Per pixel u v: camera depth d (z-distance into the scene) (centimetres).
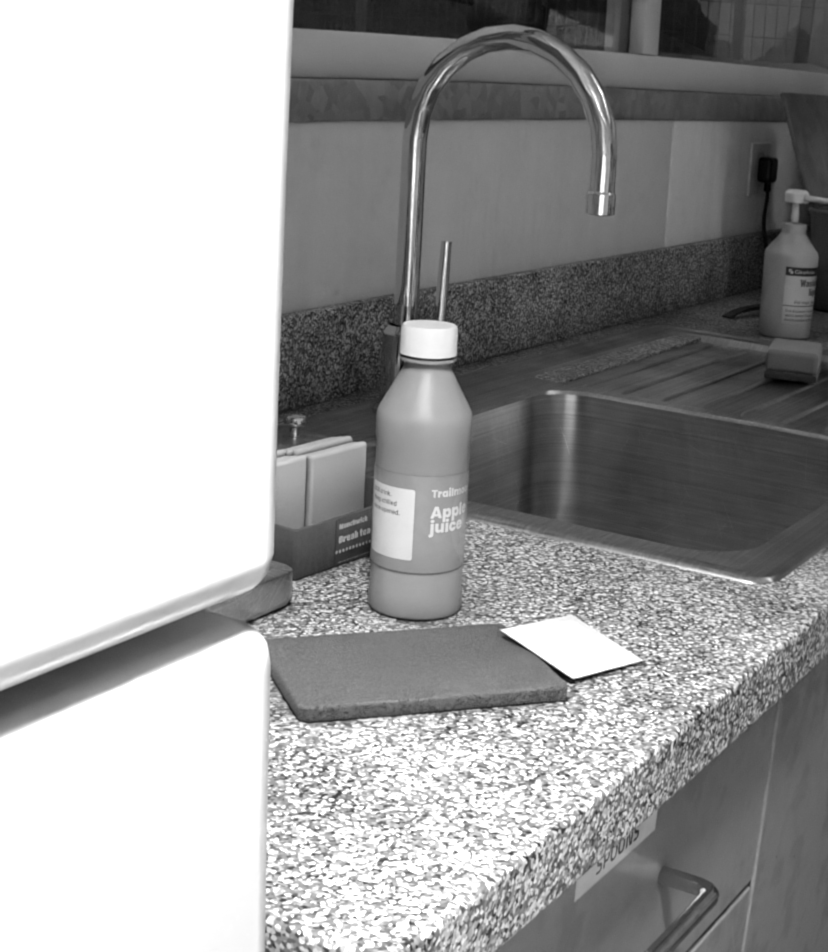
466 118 167.4
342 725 80.6
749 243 242.5
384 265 160.1
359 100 150.1
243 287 39.9
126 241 35.9
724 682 88.7
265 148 39.5
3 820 35.9
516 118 176.4
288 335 145.7
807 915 123.4
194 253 38.0
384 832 69.6
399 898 64.1
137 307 36.6
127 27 34.4
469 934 64.9
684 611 100.0
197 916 43.3
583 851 73.8
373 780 74.6
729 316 217.8
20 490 34.5
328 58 148.6
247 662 43.3
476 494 153.3
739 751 98.3
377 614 96.6
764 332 205.4
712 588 104.6
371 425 143.3
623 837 78.0
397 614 95.7
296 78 143.1
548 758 78.0
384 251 159.6
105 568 37.4
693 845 94.2
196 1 36.2
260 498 42.2
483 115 170.2
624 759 78.2
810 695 110.1
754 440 153.3
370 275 158.3
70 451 35.6
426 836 69.5
